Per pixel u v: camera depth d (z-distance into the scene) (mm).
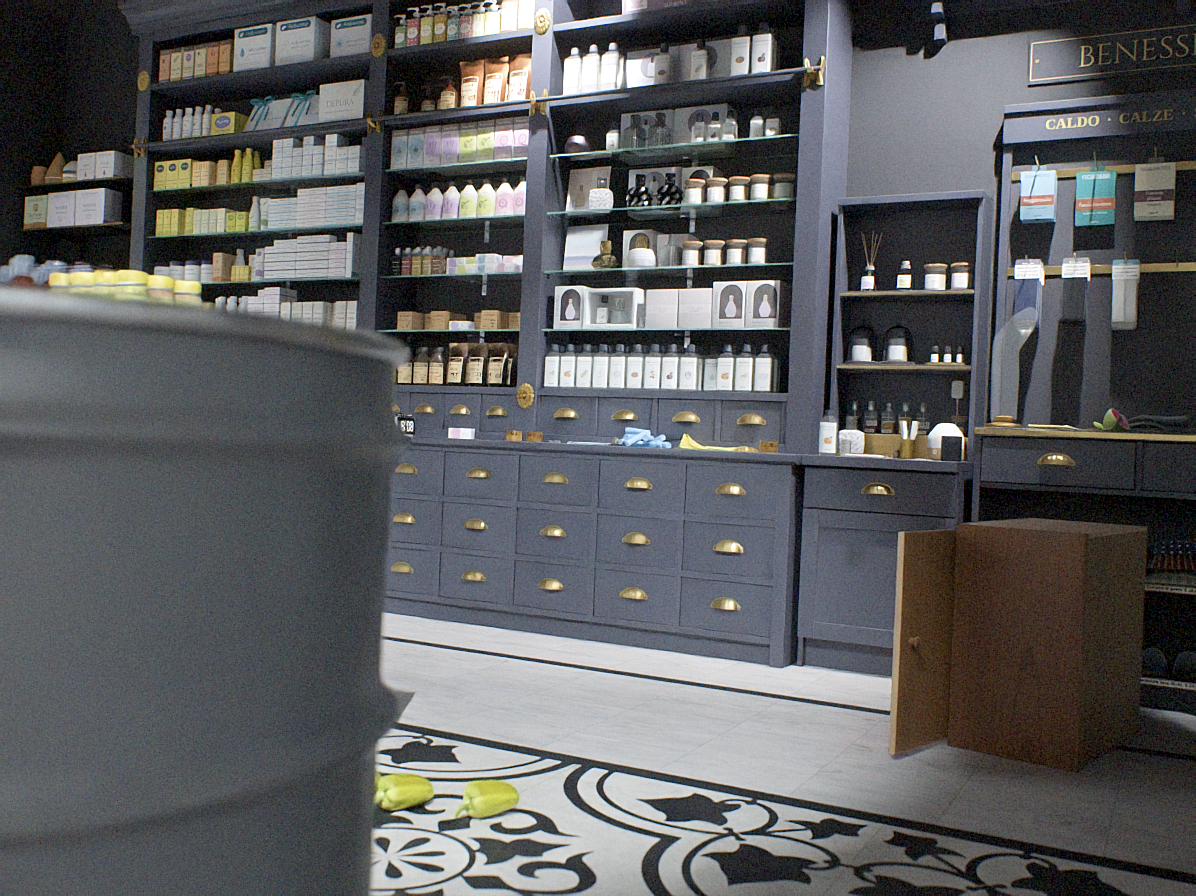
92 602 696
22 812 669
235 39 5790
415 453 4921
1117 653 3182
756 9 4546
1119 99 4095
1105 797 2719
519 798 2419
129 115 6593
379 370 911
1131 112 4090
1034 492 4266
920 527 3982
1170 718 3603
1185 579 3749
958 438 4016
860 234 4574
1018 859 2271
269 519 781
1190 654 3817
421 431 5164
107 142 6674
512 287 5321
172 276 5968
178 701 731
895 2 4565
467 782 2613
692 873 2119
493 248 5374
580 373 4825
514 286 5316
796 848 2277
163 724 725
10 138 6557
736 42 4535
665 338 4954
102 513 698
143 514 713
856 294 4397
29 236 6688
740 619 4222
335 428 822
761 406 4433
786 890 2058
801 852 2256
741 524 4223
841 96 4521
